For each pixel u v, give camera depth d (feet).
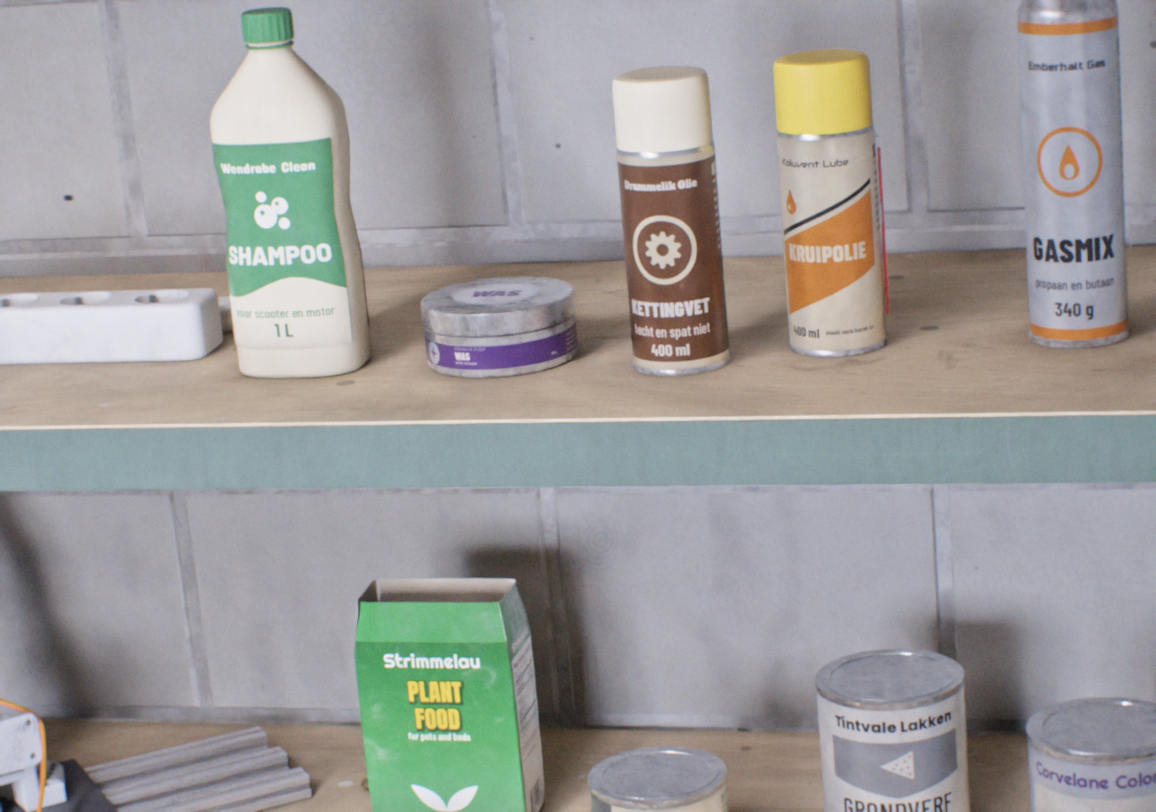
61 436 6.143
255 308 6.333
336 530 7.693
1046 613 7.280
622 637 7.581
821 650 7.457
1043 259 6.039
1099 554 7.202
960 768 6.694
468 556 7.622
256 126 6.207
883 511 7.306
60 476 6.172
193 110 7.442
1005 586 7.285
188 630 7.899
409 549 7.657
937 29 6.918
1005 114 6.938
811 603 7.426
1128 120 6.872
